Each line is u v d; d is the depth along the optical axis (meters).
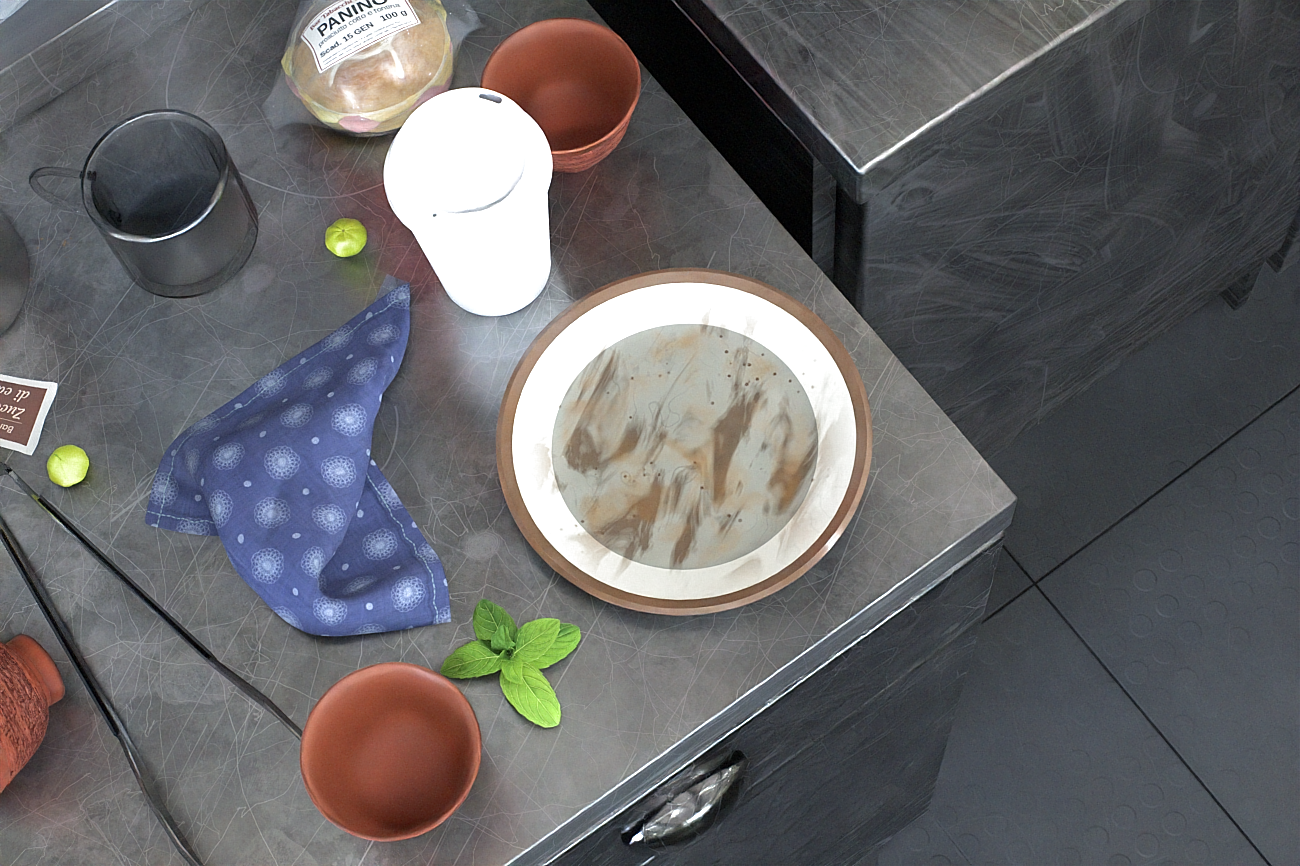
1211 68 1.414
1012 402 1.757
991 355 1.615
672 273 1.140
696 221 1.175
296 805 1.058
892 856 1.902
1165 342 2.086
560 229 1.179
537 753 1.061
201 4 1.254
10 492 1.137
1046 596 1.991
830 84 1.159
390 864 1.043
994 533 1.126
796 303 1.128
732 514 1.098
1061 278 1.573
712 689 1.068
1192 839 1.889
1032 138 1.309
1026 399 1.777
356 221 1.167
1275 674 1.944
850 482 1.087
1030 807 1.911
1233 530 2.003
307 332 1.164
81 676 1.073
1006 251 1.447
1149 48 1.312
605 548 1.093
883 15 1.175
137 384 1.158
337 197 1.197
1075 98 1.301
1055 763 1.925
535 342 1.129
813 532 1.081
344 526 1.095
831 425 1.108
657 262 1.167
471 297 1.135
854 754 1.366
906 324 1.437
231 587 1.107
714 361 1.134
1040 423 2.060
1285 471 2.023
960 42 1.165
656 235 1.173
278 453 1.104
